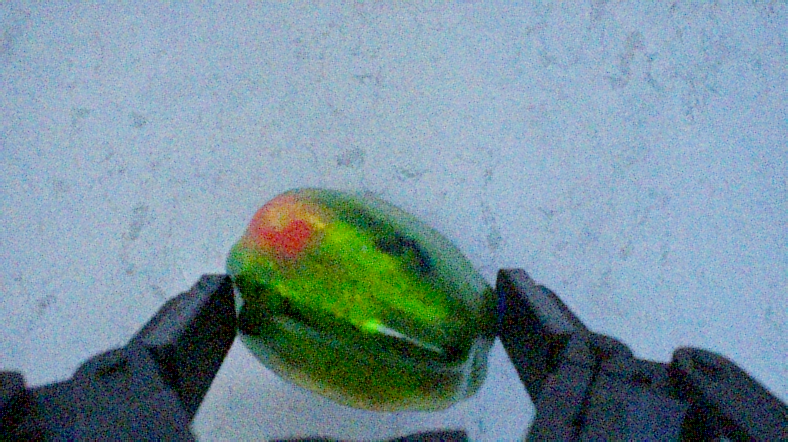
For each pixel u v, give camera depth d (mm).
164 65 174
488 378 178
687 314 193
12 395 68
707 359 78
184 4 177
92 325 160
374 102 184
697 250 197
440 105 188
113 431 55
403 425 172
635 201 196
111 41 172
